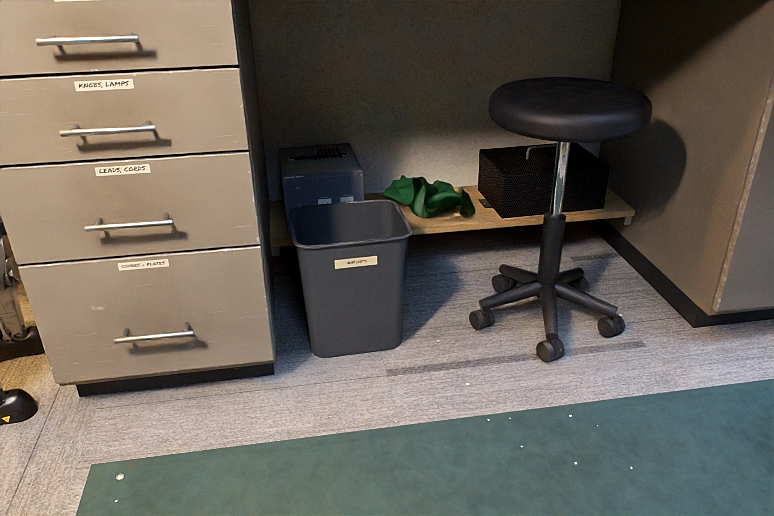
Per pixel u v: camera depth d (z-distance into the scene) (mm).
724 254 1433
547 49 1843
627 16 1738
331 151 1757
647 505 1123
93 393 1395
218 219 1181
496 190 1764
